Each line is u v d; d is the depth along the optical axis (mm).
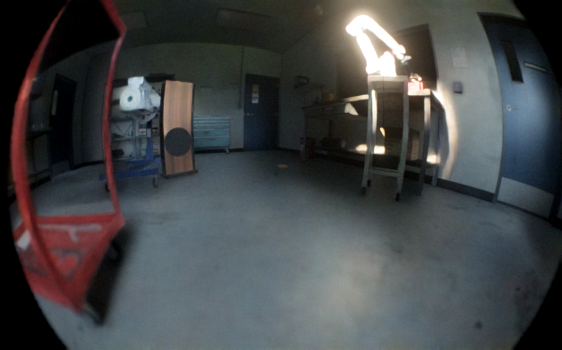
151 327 203
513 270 183
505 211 653
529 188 475
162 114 1377
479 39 573
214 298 355
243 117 4191
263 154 3768
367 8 1674
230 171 1934
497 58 520
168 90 1323
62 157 1373
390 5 1337
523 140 520
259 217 857
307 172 1986
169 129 1441
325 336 265
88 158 2260
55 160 1119
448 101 1206
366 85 6131
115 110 2482
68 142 1554
